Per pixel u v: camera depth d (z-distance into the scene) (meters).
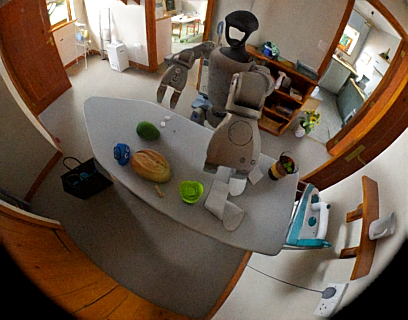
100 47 2.590
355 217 0.243
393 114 0.246
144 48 2.086
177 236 0.940
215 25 1.411
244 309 0.290
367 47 1.720
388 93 0.652
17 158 0.562
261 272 0.486
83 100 1.779
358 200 0.284
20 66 0.830
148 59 2.186
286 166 0.434
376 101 0.831
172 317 0.308
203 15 4.380
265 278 0.447
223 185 0.463
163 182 0.451
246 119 0.216
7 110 0.427
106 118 0.588
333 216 0.377
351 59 2.389
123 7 1.663
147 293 0.507
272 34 1.202
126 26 1.912
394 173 0.150
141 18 1.708
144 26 1.791
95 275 0.421
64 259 0.331
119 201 1.052
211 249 0.886
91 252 0.639
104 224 0.870
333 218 0.369
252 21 0.425
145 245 0.838
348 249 0.170
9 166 0.445
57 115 1.518
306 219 0.338
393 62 0.498
